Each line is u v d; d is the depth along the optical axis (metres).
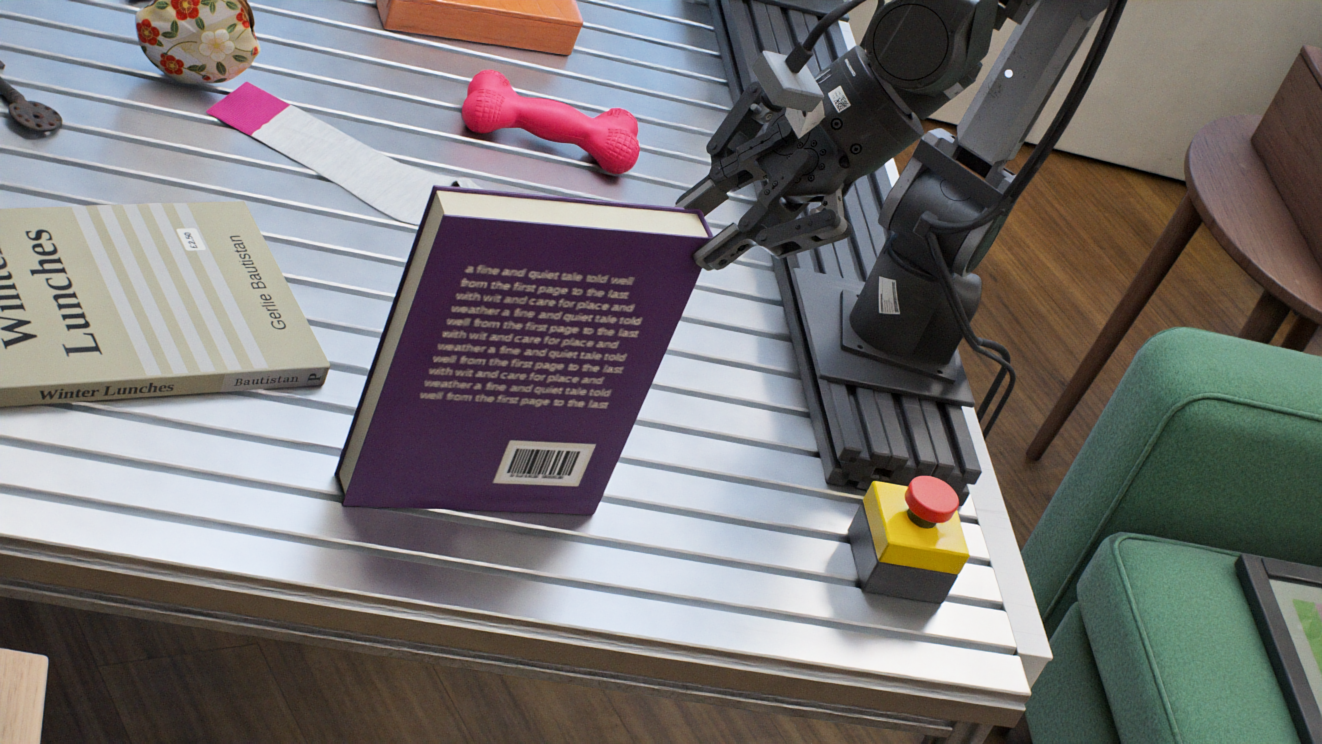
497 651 1.724
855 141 1.613
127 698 2.514
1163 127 4.043
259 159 2.015
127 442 1.709
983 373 3.497
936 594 1.866
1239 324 3.847
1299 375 2.596
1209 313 3.840
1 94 1.964
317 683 2.622
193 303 1.816
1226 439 2.558
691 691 1.792
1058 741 2.651
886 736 2.858
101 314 1.772
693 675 1.764
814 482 1.937
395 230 2.003
